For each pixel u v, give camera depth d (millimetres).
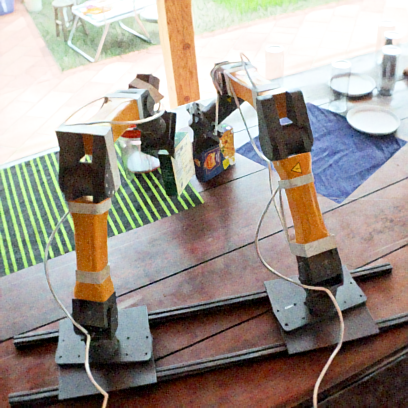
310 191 965
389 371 1311
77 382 965
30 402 955
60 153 863
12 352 1058
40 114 3435
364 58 1990
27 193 1481
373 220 1282
